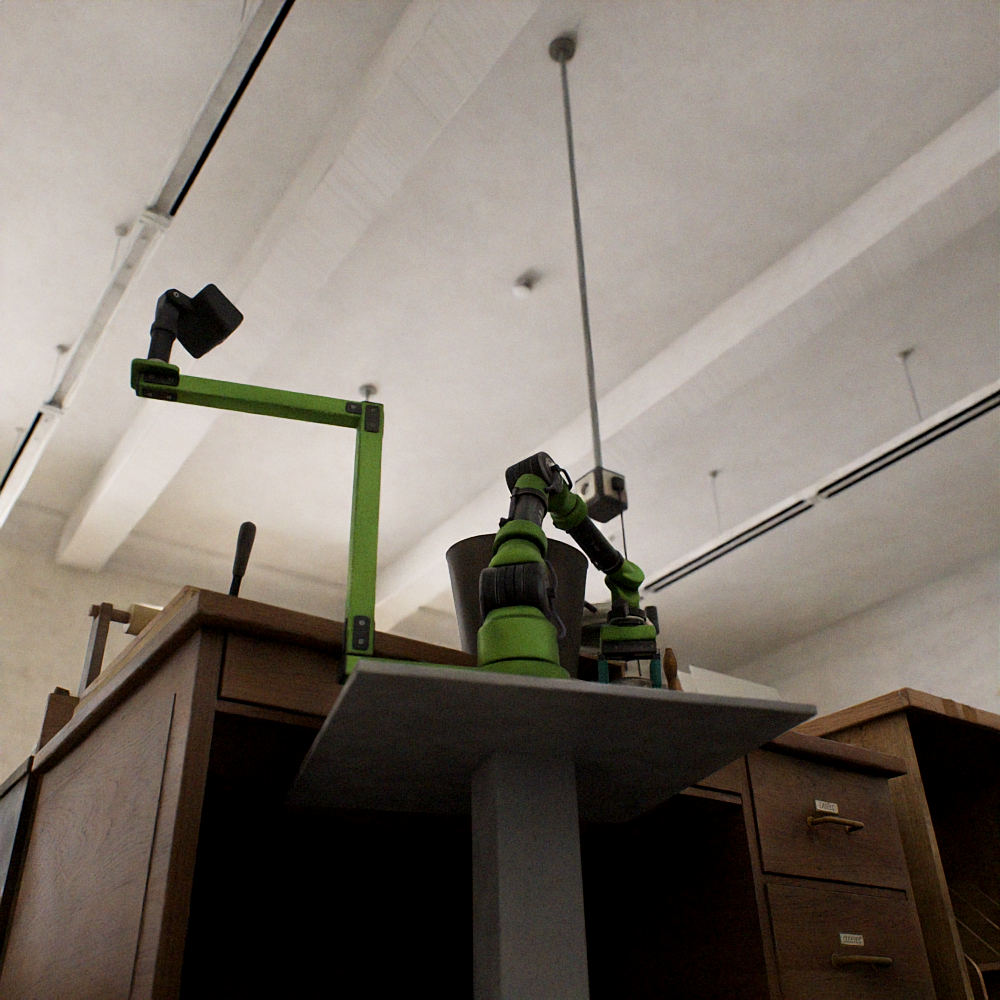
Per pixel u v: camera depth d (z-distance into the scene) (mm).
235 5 3907
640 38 4078
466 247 5045
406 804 1381
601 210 4861
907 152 4613
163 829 1132
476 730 1116
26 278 5144
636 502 7252
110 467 6416
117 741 1402
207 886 1803
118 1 3879
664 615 8966
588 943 1855
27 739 6558
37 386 5905
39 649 6851
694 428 6470
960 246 5138
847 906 1684
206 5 3903
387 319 5490
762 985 1522
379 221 4881
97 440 6394
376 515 1290
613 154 4575
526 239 5010
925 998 1697
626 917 1794
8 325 5444
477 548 1728
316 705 1267
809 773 1778
